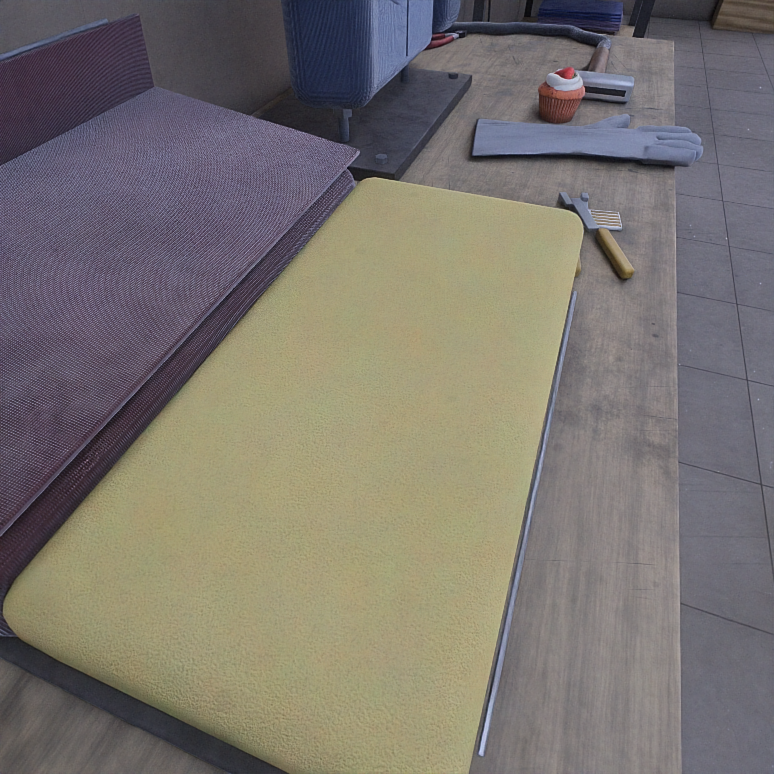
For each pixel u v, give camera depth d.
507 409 0.314
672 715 0.291
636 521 0.372
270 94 0.954
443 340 0.356
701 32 3.474
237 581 0.243
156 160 0.462
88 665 0.230
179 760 0.278
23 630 0.238
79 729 0.288
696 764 0.776
